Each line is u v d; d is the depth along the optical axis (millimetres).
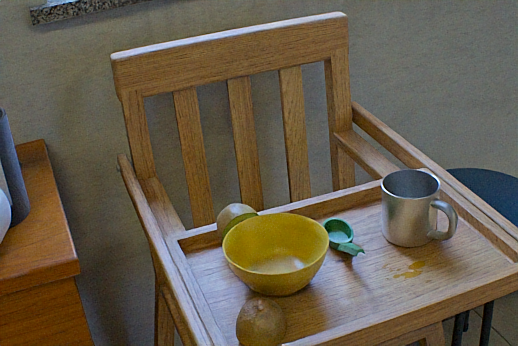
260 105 1235
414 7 1273
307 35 1025
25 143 1066
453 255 777
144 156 1006
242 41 992
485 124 1481
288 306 723
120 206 1210
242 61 1006
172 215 925
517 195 1292
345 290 739
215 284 765
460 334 1228
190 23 1114
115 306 1299
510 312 1711
